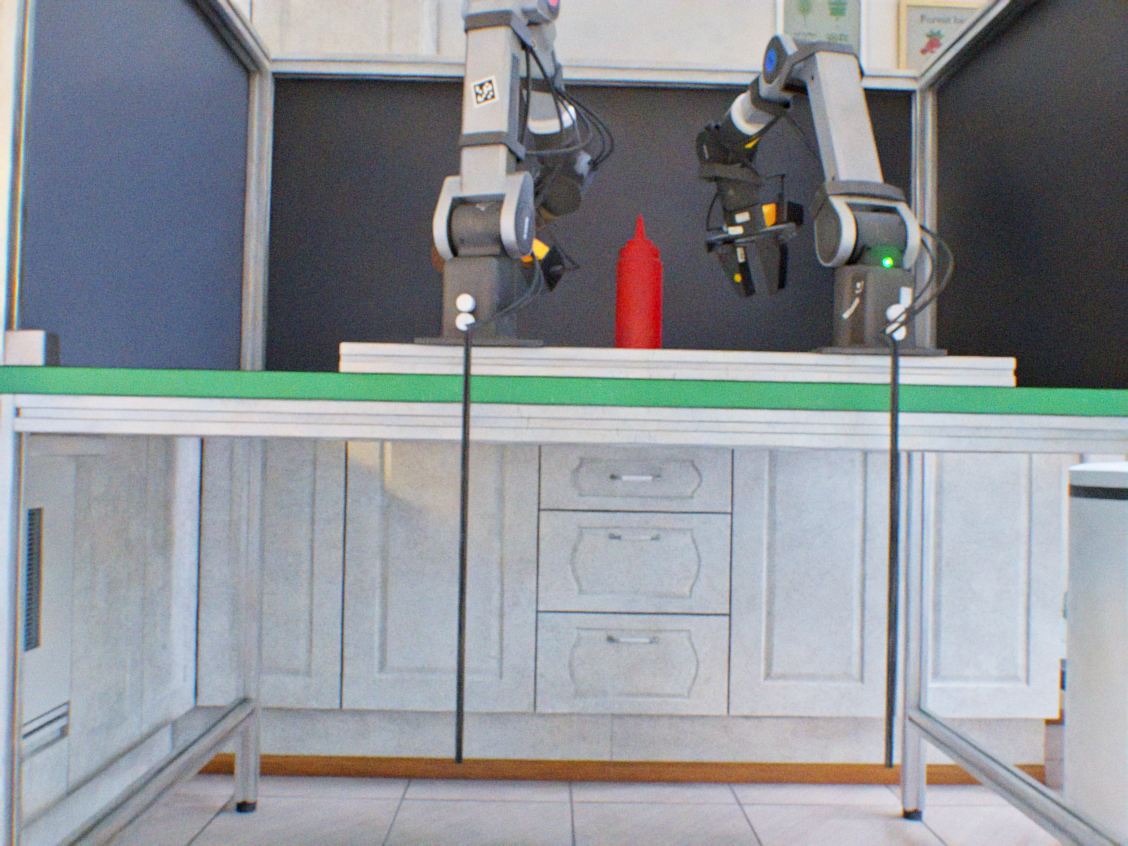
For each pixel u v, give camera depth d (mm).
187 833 1944
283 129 2143
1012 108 1784
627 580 2263
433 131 2149
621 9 2898
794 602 2267
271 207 2138
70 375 1085
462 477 1042
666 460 2272
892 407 1050
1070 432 1125
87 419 1094
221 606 2249
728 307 2154
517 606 2258
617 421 1115
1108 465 1781
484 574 2258
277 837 1938
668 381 1098
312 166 2142
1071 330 1571
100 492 1748
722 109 2163
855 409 1102
